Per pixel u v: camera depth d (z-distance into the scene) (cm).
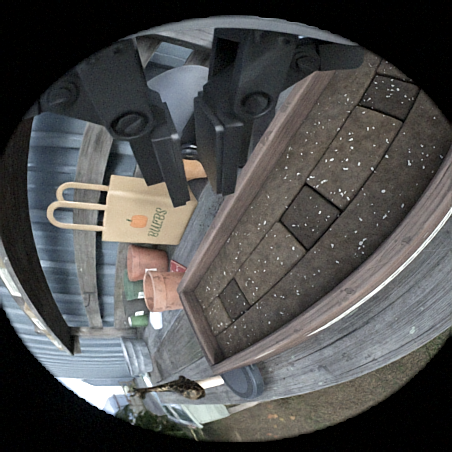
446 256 11.4
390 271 9.1
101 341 137.8
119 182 42.6
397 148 9.3
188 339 49.0
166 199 45.3
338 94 12.4
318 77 12.5
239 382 26.4
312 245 14.8
